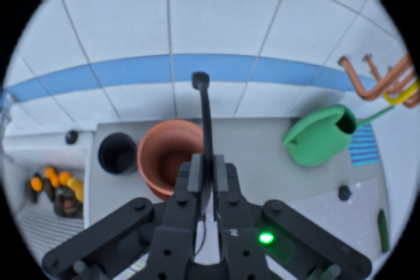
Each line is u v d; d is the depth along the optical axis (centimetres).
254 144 49.9
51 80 28.1
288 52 30.4
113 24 21.7
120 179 42.4
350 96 44.6
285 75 36.7
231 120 51.9
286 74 36.4
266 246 7.6
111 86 34.6
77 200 60.7
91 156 47.4
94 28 21.2
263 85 39.7
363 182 48.6
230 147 48.8
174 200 7.9
